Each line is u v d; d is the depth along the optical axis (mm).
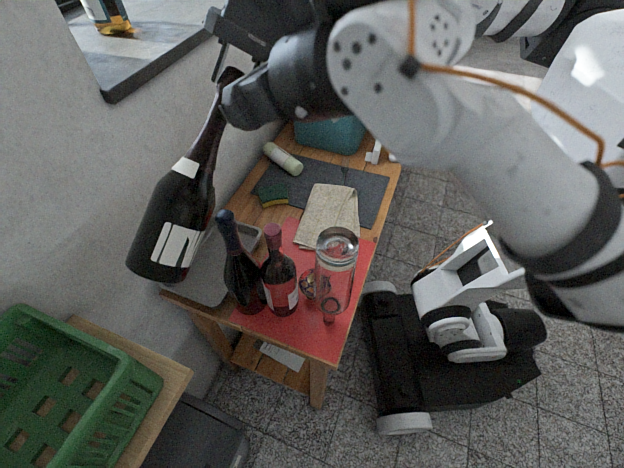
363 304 1429
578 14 515
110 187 608
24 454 461
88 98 519
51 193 508
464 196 2050
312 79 272
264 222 963
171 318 932
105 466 437
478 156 222
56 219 528
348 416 1293
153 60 602
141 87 613
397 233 1871
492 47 3413
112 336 579
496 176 220
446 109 197
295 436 1253
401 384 1170
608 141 430
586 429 1255
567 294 235
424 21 215
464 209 1981
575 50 472
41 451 469
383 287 1433
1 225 455
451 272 910
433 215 1953
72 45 477
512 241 237
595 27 460
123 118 591
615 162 230
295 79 286
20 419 488
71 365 537
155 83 637
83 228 579
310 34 267
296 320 769
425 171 2203
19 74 424
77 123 514
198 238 473
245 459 1198
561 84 495
